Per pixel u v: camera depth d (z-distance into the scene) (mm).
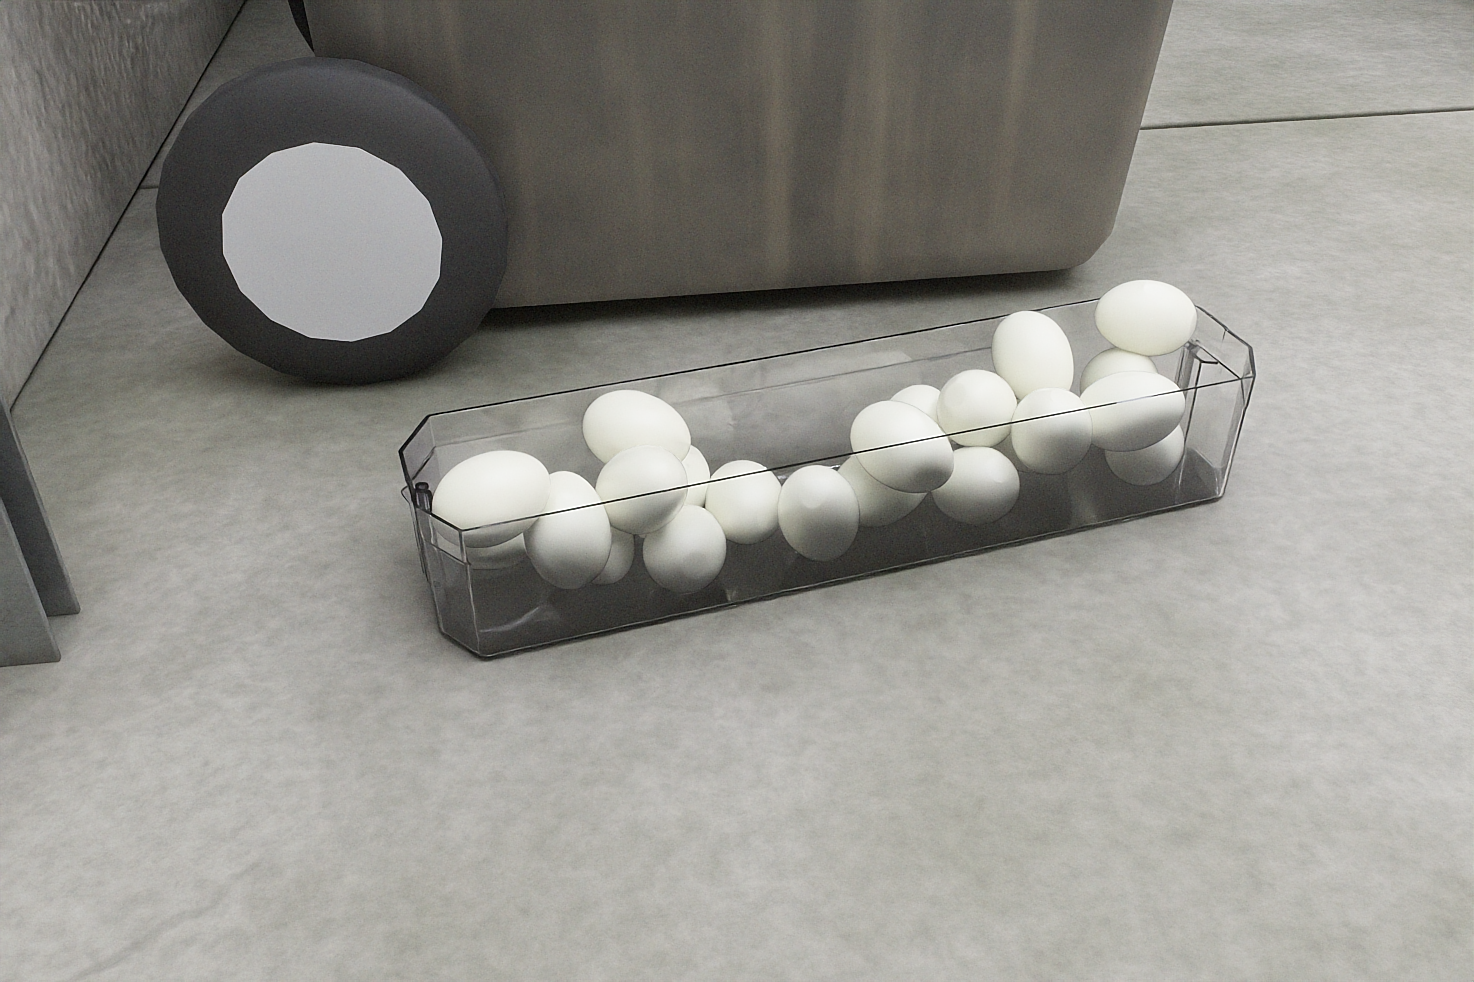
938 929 533
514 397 861
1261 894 544
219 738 622
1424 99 1270
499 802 589
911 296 964
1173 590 698
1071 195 911
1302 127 1217
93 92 1046
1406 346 897
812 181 883
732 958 523
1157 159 1161
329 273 815
